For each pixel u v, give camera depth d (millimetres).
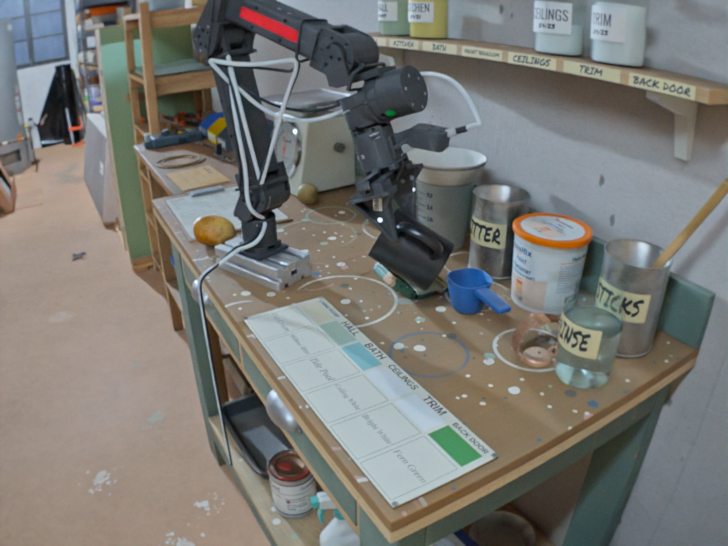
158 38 2528
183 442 1769
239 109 843
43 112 5732
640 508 931
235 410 1587
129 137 2648
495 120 1064
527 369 738
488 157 1109
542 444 609
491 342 799
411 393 692
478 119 711
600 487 959
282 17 752
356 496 585
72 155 5433
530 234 830
